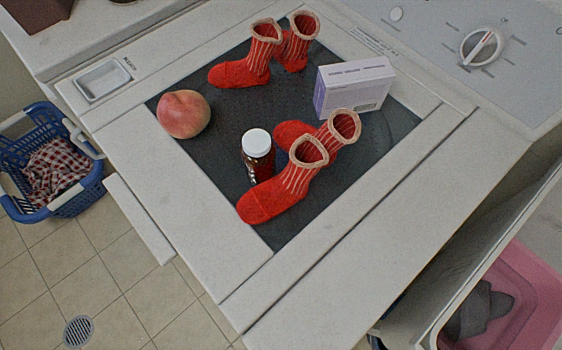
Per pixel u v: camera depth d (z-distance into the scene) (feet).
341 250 1.415
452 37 1.727
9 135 4.797
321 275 1.366
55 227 4.526
